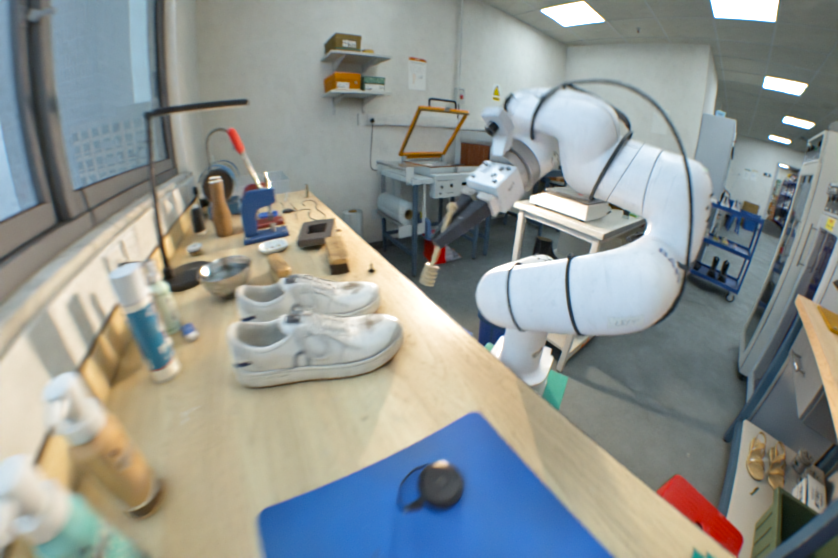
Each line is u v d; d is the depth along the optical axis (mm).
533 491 273
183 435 295
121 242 454
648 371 1465
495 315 381
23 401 140
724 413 1090
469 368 460
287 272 662
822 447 544
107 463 158
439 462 301
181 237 942
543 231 3784
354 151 2515
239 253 834
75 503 105
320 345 402
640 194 265
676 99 2543
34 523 66
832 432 334
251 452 299
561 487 277
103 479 153
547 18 2751
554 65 3562
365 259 821
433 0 2332
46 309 210
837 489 380
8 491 56
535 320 319
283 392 392
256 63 1783
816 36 872
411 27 2339
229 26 1560
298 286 499
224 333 494
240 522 223
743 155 5696
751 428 804
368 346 433
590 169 308
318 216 1193
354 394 403
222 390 376
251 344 421
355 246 904
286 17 1760
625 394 1332
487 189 377
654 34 2332
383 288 681
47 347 200
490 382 433
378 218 2773
